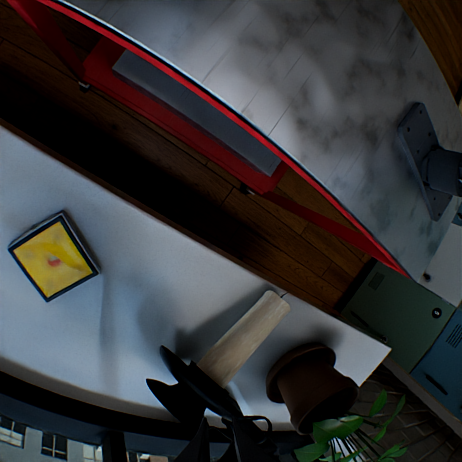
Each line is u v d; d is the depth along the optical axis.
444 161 0.298
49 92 0.776
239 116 0.243
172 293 0.317
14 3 0.177
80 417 0.305
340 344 0.478
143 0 0.169
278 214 1.277
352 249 1.538
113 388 0.339
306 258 1.433
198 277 0.321
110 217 0.263
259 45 0.216
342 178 0.299
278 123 0.251
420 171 0.332
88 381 0.322
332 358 0.455
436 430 0.892
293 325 0.408
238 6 0.195
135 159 0.982
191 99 0.680
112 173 0.970
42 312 0.268
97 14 0.162
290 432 0.559
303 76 0.241
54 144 0.852
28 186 0.222
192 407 0.267
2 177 0.208
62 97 0.801
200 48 0.202
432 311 1.114
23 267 0.234
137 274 0.294
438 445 0.722
